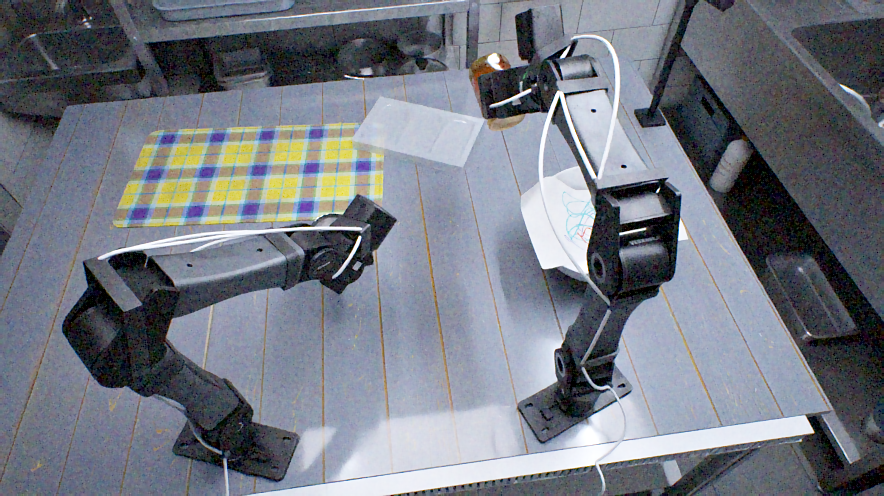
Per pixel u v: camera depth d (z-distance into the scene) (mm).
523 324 1022
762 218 2057
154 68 1459
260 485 856
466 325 1022
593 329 736
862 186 1346
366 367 974
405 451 885
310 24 1434
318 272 733
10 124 1691
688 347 990
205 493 850
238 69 1830
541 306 1045
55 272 1106
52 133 1901
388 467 871
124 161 1296
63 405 938
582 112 654
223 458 810
